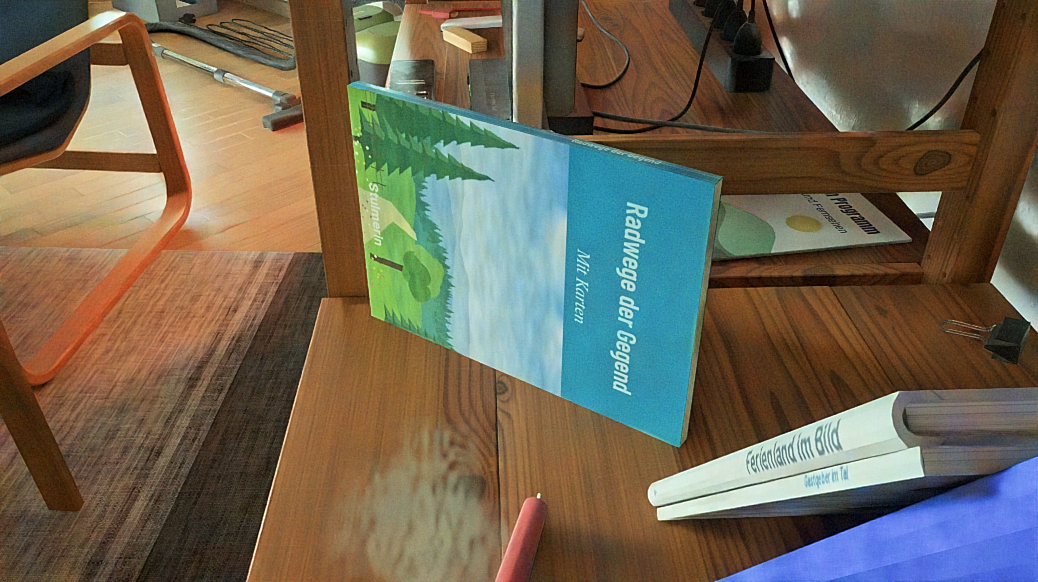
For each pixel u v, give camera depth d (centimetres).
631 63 112.5
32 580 119.7
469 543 44.8
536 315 52.6
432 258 55.7
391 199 55.4
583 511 46.6
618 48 117.8
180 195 207.3
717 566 43.6
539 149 46.8
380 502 47.0
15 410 117.8
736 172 62.2
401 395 54.7
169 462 139.0
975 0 85.3
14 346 165.0
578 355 52.1
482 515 46.4
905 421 22.0
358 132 54.4
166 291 181.3
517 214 49.8
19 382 115.0
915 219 76.7
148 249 191.5
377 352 58.5
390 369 56.9
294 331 169.4
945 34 90.9
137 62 187.3
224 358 162.0
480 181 50.3
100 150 203.7
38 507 130.9
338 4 53.1
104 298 175.0
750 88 103.0
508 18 69.8
